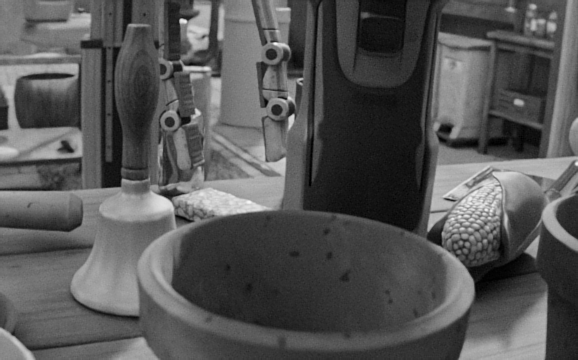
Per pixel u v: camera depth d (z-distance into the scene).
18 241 0.483
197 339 0.197
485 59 4.539
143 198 0.402
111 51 1.202
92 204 0.571
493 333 0.400
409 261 0.272
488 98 4.459
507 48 4.266
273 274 0.292
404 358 0.197
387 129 0.330
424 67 0.327
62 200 0.463
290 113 0.514
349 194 0.337
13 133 3.353
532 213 0.482
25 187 3.287
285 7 4.953
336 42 0.322
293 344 0.189
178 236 0.259
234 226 0.282
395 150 0.333
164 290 0.212
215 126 4.838
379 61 0.322
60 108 3.978
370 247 0.285
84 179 1.263
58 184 3.378
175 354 0.206
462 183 0.706
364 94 0.325
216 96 5.988
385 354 0.193
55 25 2.177
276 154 0.509
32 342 0.354
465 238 0.435
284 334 0.192
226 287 0.282
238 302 0.287
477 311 0.427
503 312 0.427
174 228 0.415
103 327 0.378
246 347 0.191
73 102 4.046
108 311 0.388
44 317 0.381
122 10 1.194
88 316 0.388
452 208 0.469
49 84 3.912
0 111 4.331
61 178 3.458
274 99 0.502
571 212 0.306
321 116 0.334
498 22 5.179
